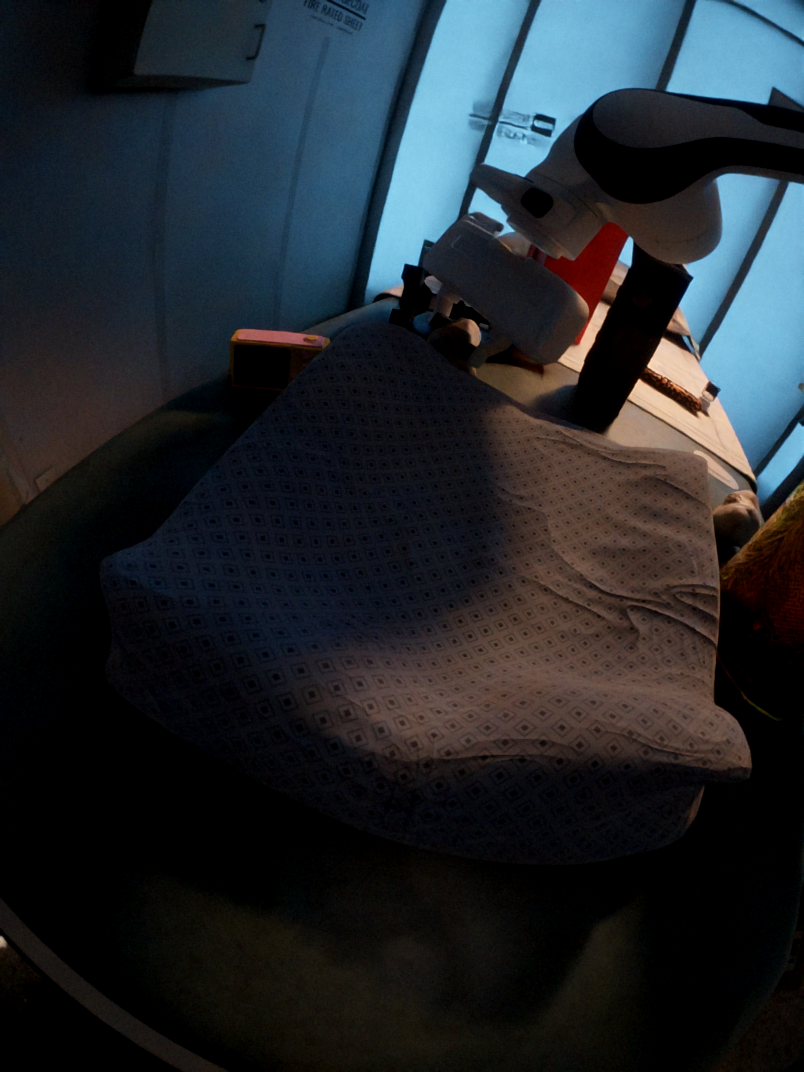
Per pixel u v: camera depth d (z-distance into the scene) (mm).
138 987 78
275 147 939
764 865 156
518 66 924
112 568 133
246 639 133
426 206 1527
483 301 361
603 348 439
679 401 602
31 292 587
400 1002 104
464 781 128
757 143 116
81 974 75
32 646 157
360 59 862
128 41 254
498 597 224
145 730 155
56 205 502
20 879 87
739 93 600
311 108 913
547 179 270
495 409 310
